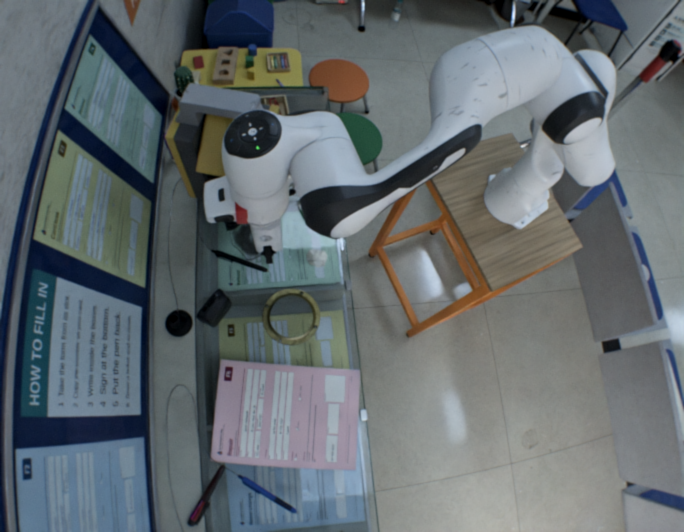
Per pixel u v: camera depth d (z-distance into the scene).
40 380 0.486
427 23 2.556
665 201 2.342
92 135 0.674
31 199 0.510
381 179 0.475
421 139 2.157
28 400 0.457
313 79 1.842
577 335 1.882
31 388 0.467
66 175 0.598
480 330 1.816
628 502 1.174
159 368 0.770
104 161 0.706
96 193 0.674
